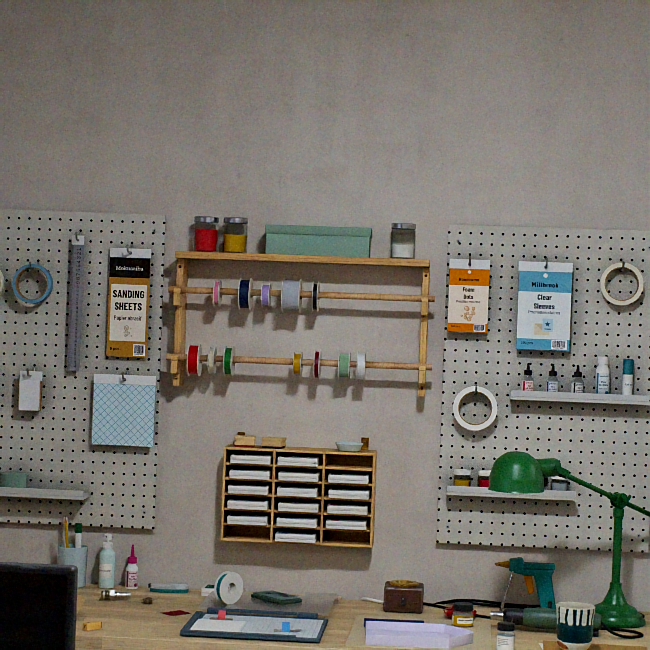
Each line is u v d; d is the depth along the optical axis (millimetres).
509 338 3868
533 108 3883
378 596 3921
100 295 3942
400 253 3829
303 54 3924
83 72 3965
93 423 3914
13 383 3961
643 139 3864
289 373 3933
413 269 3908
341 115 3918
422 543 3912
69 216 3947
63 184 3971
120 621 3506
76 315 3921
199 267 3948
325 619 3566
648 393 3844
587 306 3854
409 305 3910
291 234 3830
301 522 3835
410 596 3720
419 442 3911
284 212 3931
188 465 3954
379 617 3649
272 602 3698
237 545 3946
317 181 3924
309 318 3928
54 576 1813
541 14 3880
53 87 3971
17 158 3980
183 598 3804
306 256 3818
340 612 3703
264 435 3939
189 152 3947
